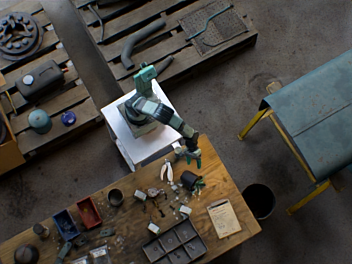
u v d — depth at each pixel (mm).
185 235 3805
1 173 4527
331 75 3960
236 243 3795
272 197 4523
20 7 4869
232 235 3809
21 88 4445
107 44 4910
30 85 4450
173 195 3879
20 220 4685
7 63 4735
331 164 3809
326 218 4687
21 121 4605
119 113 3911
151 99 3845
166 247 3785
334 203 4719
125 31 4941
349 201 4723
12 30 4812
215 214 3841
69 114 4575
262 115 4527
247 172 4788
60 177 4778
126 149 4002
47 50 4920
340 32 5120
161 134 4030
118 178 4775
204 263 3762
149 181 3904
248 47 5058
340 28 5130
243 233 3812
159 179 3908
